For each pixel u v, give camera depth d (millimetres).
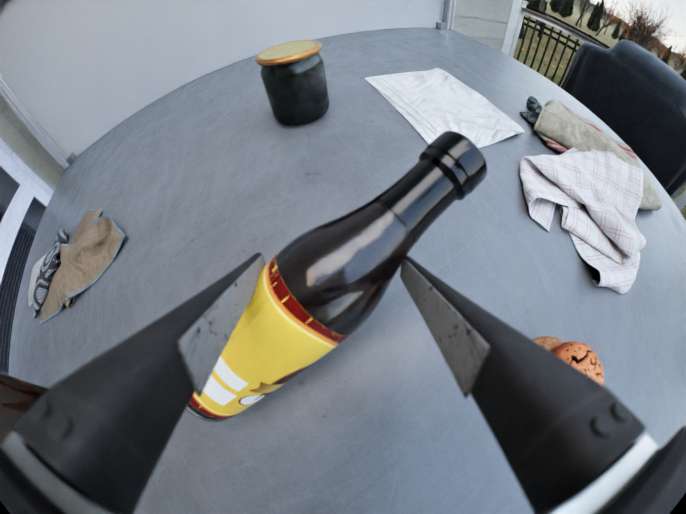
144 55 401
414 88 348
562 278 177
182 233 248
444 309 68
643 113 645
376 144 284
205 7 379
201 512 104
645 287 147
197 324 51
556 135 250
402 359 167
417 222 96
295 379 167
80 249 222
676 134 448
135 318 200
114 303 210
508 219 216
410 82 361
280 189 261
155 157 344
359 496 116
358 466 130
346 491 119
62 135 404
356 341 178
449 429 136
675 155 505
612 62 700
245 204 256
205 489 118
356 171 263
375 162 268
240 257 224
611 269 158
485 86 362
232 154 307
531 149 266
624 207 191
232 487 121
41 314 208
